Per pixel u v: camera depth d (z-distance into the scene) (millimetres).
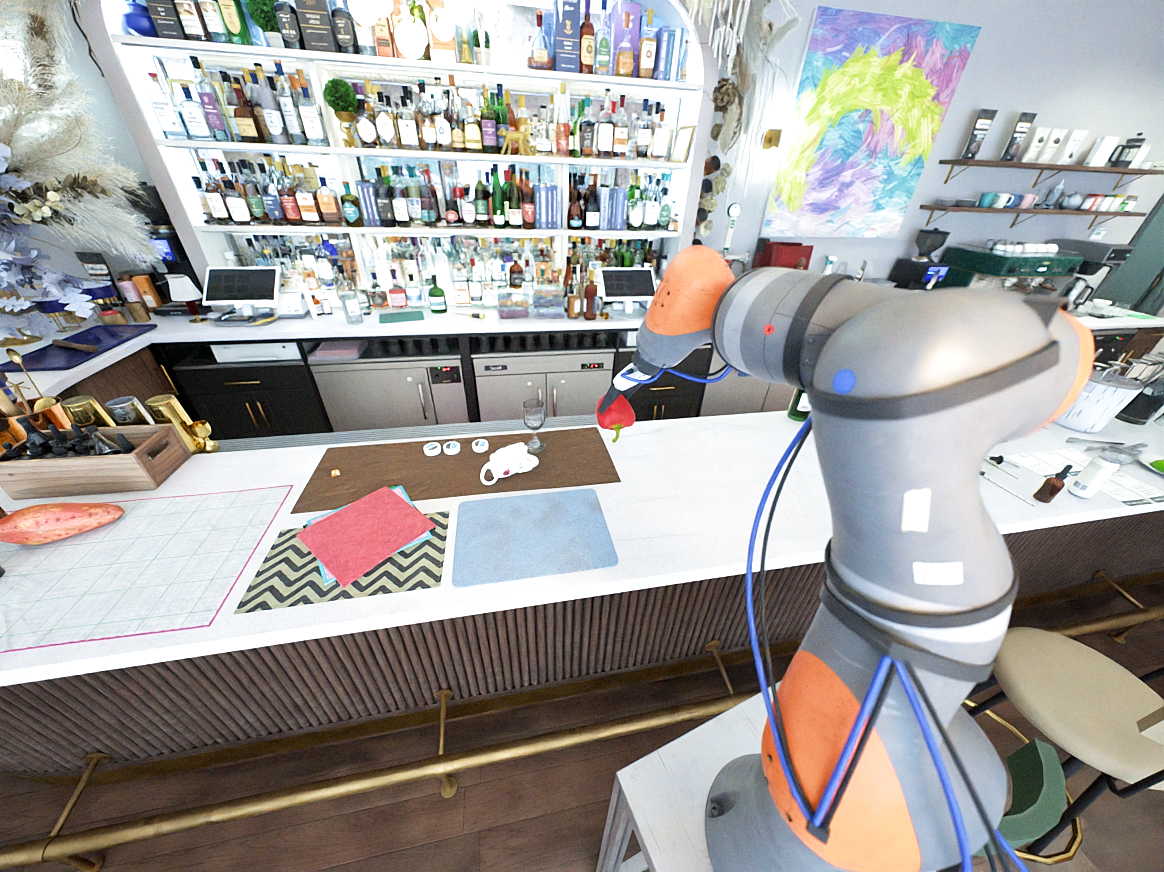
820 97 2597
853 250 3253
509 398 2635
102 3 1698
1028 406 288
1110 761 926
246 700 1271
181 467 1181
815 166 2815
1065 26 2684
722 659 1778
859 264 3330
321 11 1831
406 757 1497
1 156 1485
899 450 296
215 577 876
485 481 1143
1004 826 652
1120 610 2126
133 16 1742
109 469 1045
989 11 2558
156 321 2195
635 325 2497
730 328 503
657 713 1445
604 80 2148
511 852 1297
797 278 456
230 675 1199
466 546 967
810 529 1059
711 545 1002
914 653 341
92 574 872
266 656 1179
